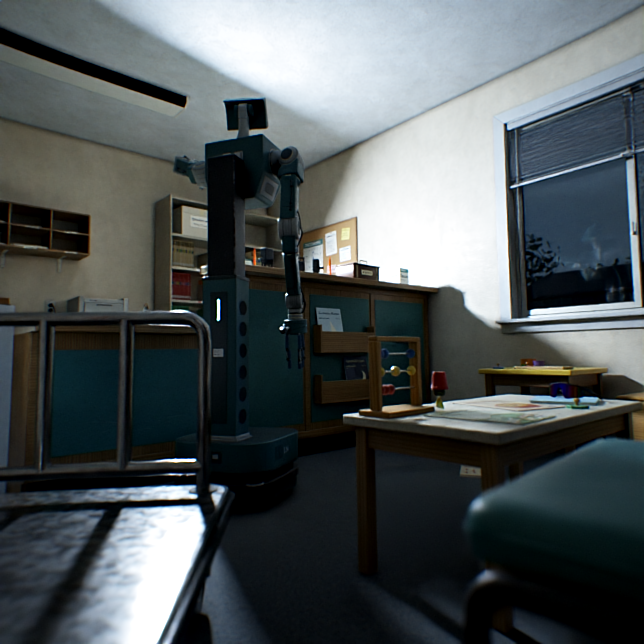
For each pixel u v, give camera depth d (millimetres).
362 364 3319
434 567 1429
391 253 4146
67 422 2164
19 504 1083
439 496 2127
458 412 1435
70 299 4039
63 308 4163
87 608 627
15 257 3970
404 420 1303
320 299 3140
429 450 1268
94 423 2233
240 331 2059
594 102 3072
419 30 2967
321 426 3075
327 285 3181
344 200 4611
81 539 861
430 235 3854
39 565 762
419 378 1516
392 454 3007
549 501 440
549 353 3133
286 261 2137
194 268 4556
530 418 1295
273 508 1990
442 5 2764
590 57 3039
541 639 1082
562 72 3157
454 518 1846
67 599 653
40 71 3219
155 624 584
